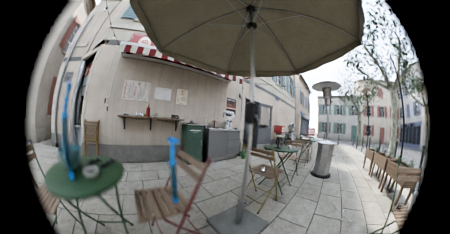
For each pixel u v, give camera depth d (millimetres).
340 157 3110
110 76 1465
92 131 1235
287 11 693
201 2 666
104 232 269
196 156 2626
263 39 1257
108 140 1570
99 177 291
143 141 2138
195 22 958
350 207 655
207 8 772
